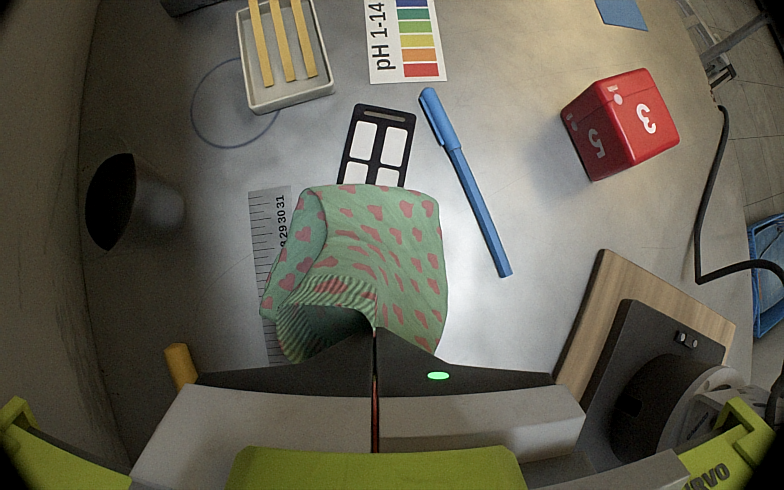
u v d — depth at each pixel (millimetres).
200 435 55
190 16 274
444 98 274
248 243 259
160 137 263
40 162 209
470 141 271
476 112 274
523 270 264
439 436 59
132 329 249
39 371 173
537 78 279
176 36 272
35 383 164
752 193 1197
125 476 51
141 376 246
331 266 156
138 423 242
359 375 82
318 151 267
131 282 253
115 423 242
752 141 1224
